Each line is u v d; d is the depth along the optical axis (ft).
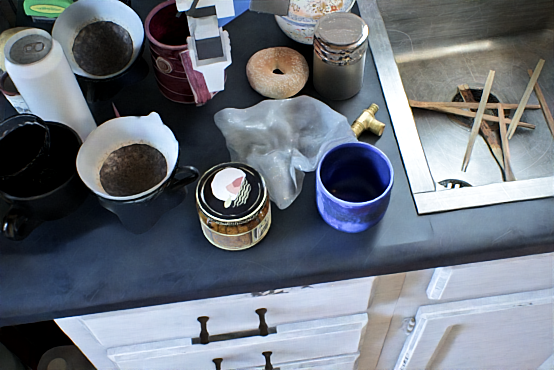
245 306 2.670
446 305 3.095
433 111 3.632
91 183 2.309
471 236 2.451
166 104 2.867
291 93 2.818
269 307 2.711
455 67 3.792
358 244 2.455
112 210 2.475
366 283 2.627
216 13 2.240
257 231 2.382
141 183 2.428
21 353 5.414
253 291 2.472
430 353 3.555
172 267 2.438
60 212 2.449
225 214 2.284
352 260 2.420
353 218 2.337
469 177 3.384
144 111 2.851
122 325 2.675
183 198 2.490
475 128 3.506
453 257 2.443
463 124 3.580
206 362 3.205
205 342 2.647
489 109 3.757
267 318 2.813
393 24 3.635
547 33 3.831
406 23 3.641
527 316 3.324
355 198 2.538
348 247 2.450
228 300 2.603
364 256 2.425
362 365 3.808
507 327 3.435
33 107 2.467
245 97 2.870
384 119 2.771
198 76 2.574
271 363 3.349
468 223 2.482
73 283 2.419
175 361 3.134
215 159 2.697
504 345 3.706
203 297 2.461
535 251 2.491
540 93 3.649
